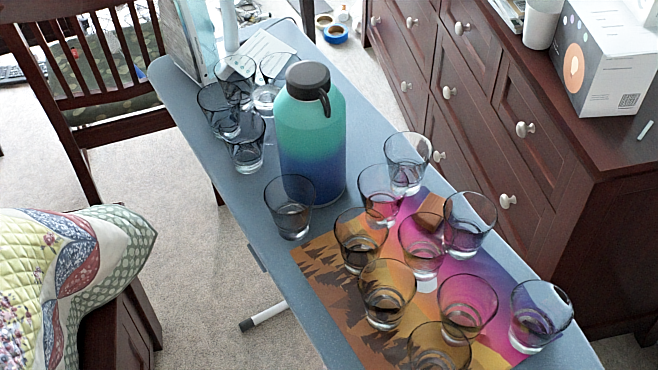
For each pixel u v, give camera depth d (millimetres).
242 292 1869
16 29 1412
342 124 974
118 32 1509
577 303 1439
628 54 875
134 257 1335
